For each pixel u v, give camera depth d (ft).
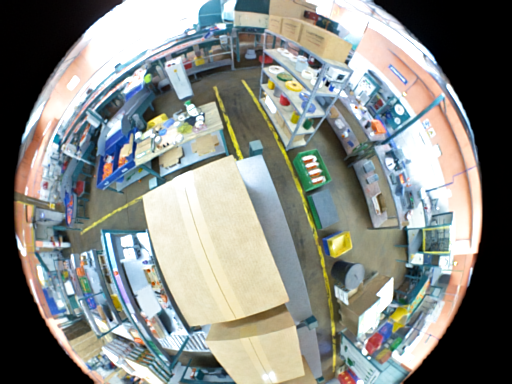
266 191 1.549
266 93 6.937
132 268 4.211
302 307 1.306
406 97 3.433
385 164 4.745
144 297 2.796
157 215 0.910
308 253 6.909
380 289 4.588
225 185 0.948
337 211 7.304
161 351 1.901
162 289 4.012
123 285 2.279
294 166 7.757
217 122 5.134
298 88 5.044
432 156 3.277
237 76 9.440
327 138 8.188
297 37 2.208
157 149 4.952
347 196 7.467
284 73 5.313
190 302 0.799
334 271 6.276
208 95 8.908
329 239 6.367
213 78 9.436
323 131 8.291
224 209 0.920
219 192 0.940
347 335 5.527
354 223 7.167
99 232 6.917
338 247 6.388
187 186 0.947
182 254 0.865
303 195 7.461
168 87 9.466
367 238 6.975
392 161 4.259
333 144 8.112
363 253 6.805
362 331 3.579
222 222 0.905
